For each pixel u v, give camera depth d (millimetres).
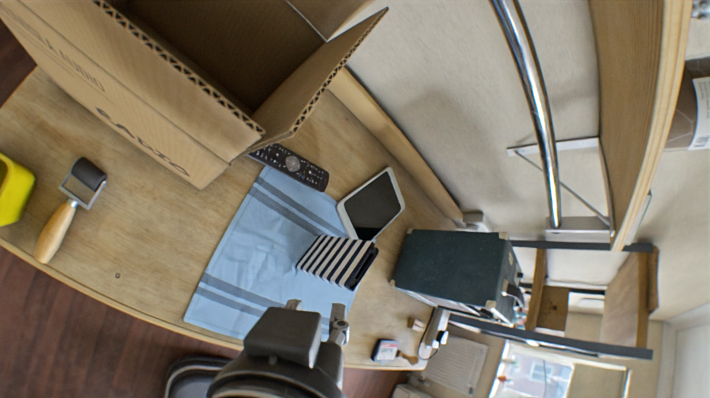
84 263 216
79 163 199
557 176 269
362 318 576
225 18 226
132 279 264
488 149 538
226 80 342
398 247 678
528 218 712
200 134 127
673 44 64
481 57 347
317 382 82
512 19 142
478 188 696
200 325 326
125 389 701
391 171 651
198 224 340
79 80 130
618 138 218
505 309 497
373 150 618
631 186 185
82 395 547
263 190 418
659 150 124
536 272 720
